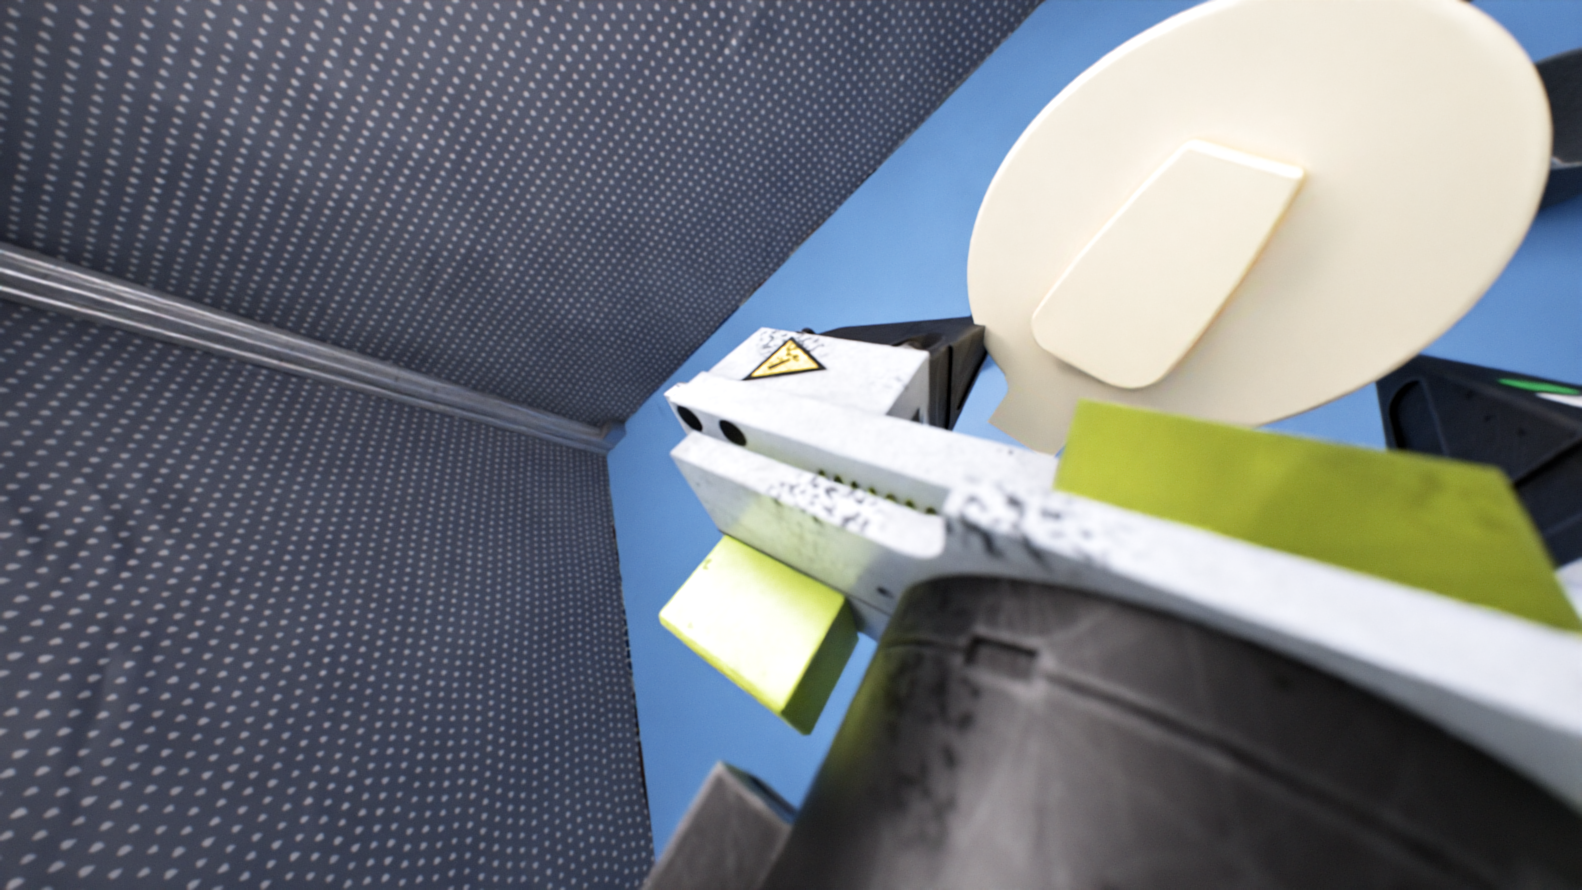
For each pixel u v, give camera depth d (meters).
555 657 0.594
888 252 0.615
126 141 0.390
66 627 0.332
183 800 0.327
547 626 0.607
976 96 0.608
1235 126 0.065
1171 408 0.091
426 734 0.449
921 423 0.084
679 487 0.729
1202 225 0.069
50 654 0.320
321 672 0.420
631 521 0.780
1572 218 0.277
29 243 0.414
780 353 0.086
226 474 0.453
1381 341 0.066
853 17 0.525
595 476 0.851
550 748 0.524
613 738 0.586
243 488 0.457
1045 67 0.554
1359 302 0.066
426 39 0.411
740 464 0.064
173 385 0.462
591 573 0.711
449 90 0.441
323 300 0.537
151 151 0.399
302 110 0.415
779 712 0.060
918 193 0.616
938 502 0.055
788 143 0.605
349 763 0.398
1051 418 0.111
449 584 0.546
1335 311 0.068
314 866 0.353
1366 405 0.304
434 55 0.420
